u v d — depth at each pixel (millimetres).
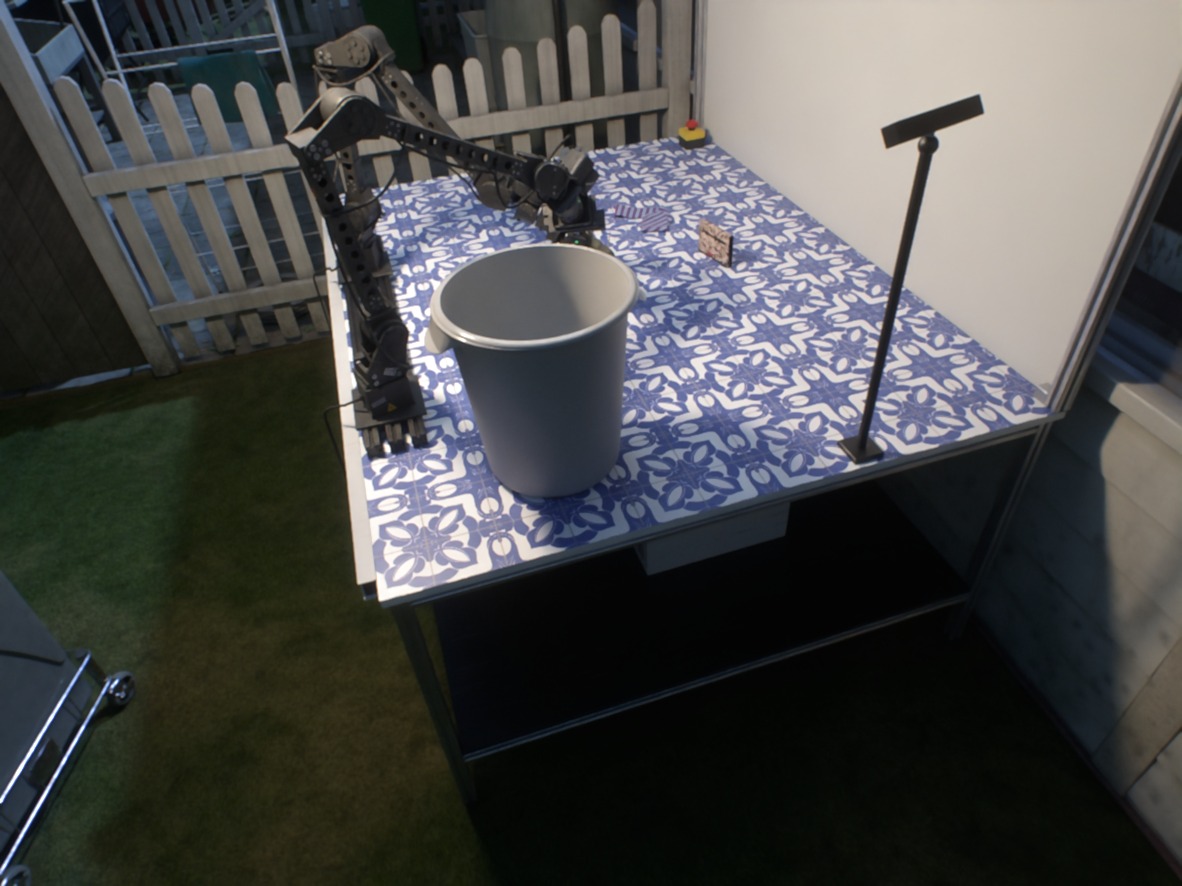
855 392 1528
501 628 1782
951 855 1564
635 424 1492
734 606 1791
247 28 6322
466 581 1228
